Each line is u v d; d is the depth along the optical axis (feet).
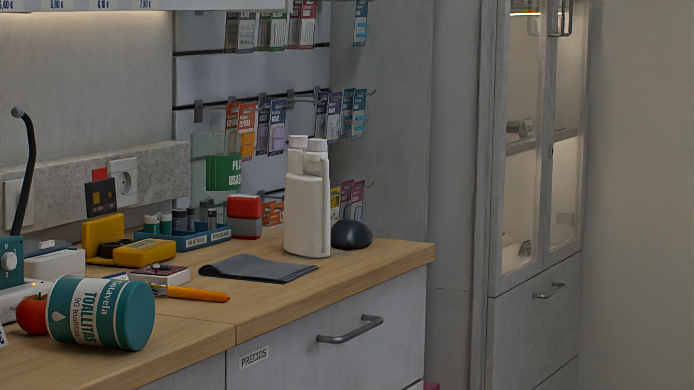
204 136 8.354
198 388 6.020
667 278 12.590
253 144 9.042
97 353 5.637
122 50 8.328
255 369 6.469
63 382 5.217
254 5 8.081
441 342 10.869
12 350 5.654
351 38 10.716
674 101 12.391
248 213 8.211
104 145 8.235
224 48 8.873
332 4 10.747
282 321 6.572
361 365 7.540
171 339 5.886
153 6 7.148
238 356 6.316
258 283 7.033
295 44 9.732
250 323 6.294
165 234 8.003
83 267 6.965
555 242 12.795
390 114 10.657
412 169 10.635
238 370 6.325
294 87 10.303
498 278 10.688
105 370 5.392
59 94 7.812
